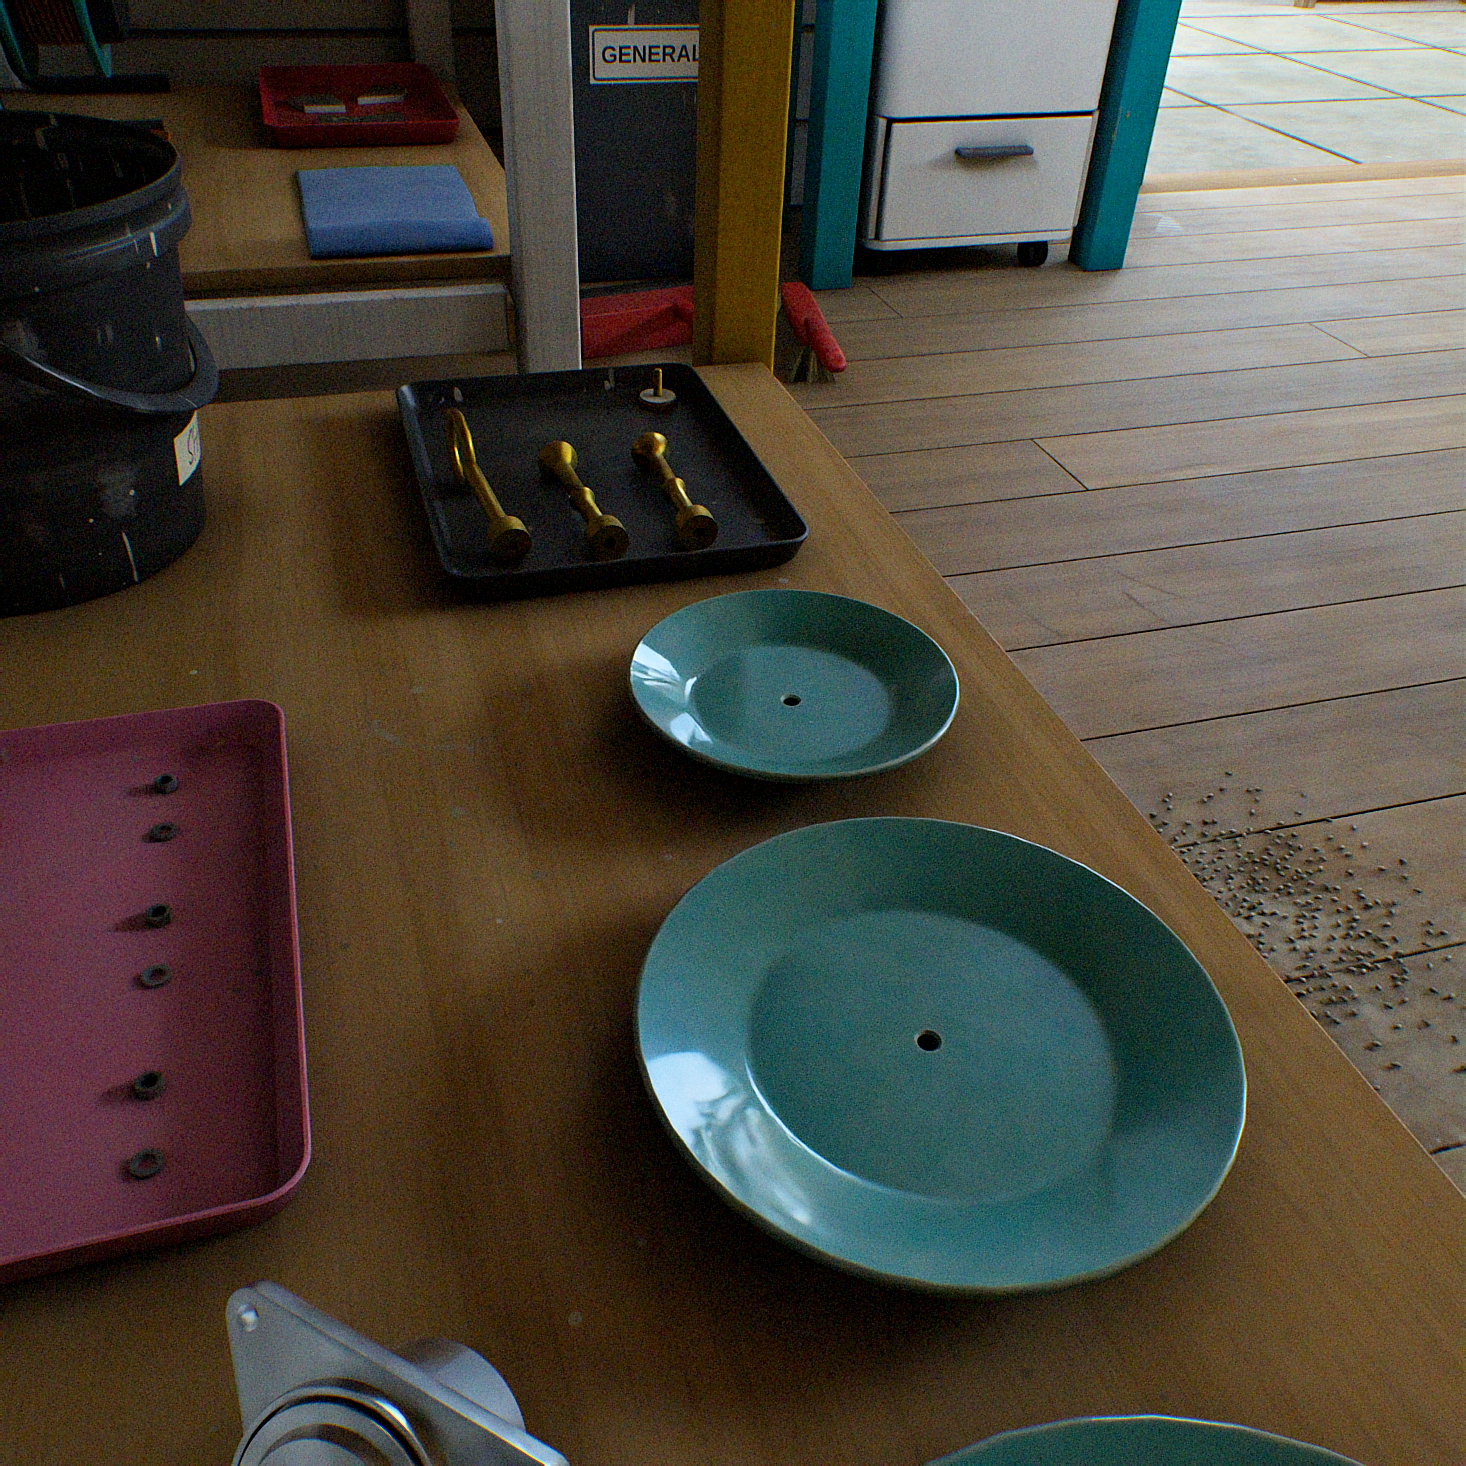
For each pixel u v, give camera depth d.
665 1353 0.373
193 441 0.700
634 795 0.568
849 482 0.816
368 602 0.685
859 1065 0.440
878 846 0.512
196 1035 0.452
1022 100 1.634
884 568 0.732
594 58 1.534
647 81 1.565
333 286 1.649
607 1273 0.392
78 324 0.594
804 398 1.424
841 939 0.486
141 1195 0.403
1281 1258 0.404
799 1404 0.363
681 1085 0.417
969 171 1.667
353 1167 0.417
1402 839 0.874
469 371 1.450
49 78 1.524
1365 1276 0.400
